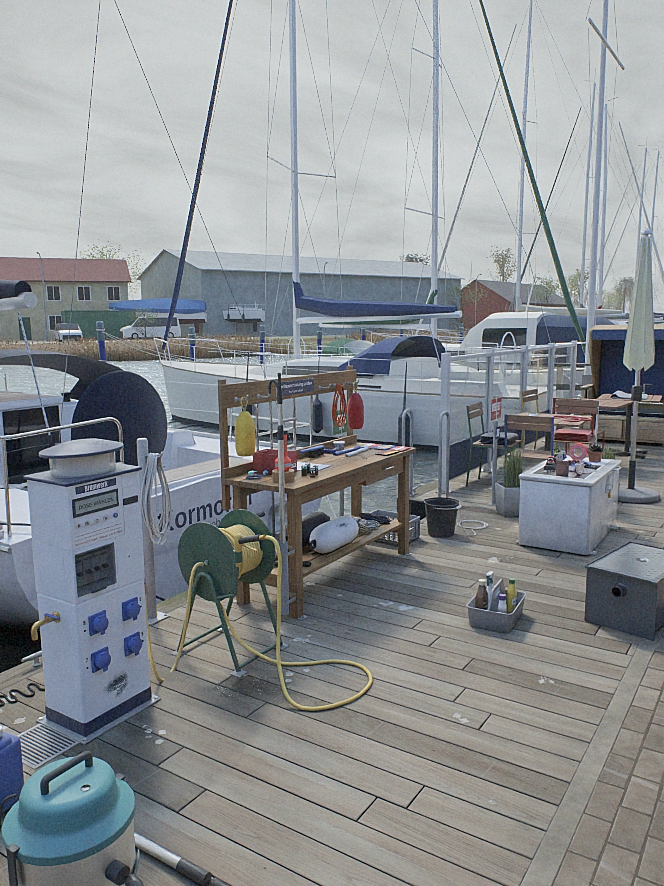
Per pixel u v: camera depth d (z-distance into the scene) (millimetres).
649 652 3598
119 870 1836
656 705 3105
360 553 5204
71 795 1855
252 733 2923
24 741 2880
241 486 4077
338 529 4460
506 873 2164
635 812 2427
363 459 4686
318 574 4782
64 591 2830
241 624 3992
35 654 3523
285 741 2864
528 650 3634
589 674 3379
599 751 2774
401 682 3324
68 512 2743
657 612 3785
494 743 2833
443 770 2666
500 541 5451
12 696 3228
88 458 2856
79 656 2841
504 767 2680
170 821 2409
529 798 2504
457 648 3666
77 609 2812
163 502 3992
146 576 4024
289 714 3062
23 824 1840
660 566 3885
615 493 5696
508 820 2394
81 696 2870
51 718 3007
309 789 2566
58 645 2906
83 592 2836
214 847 2286
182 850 2275
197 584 3493
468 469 7239
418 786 2575
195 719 3032
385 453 4828
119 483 2937
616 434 9711
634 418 6637
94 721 2923
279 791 2558
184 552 3549
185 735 2914
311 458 4744
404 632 3862
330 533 4390
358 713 3064
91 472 2873
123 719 3023
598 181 10534
